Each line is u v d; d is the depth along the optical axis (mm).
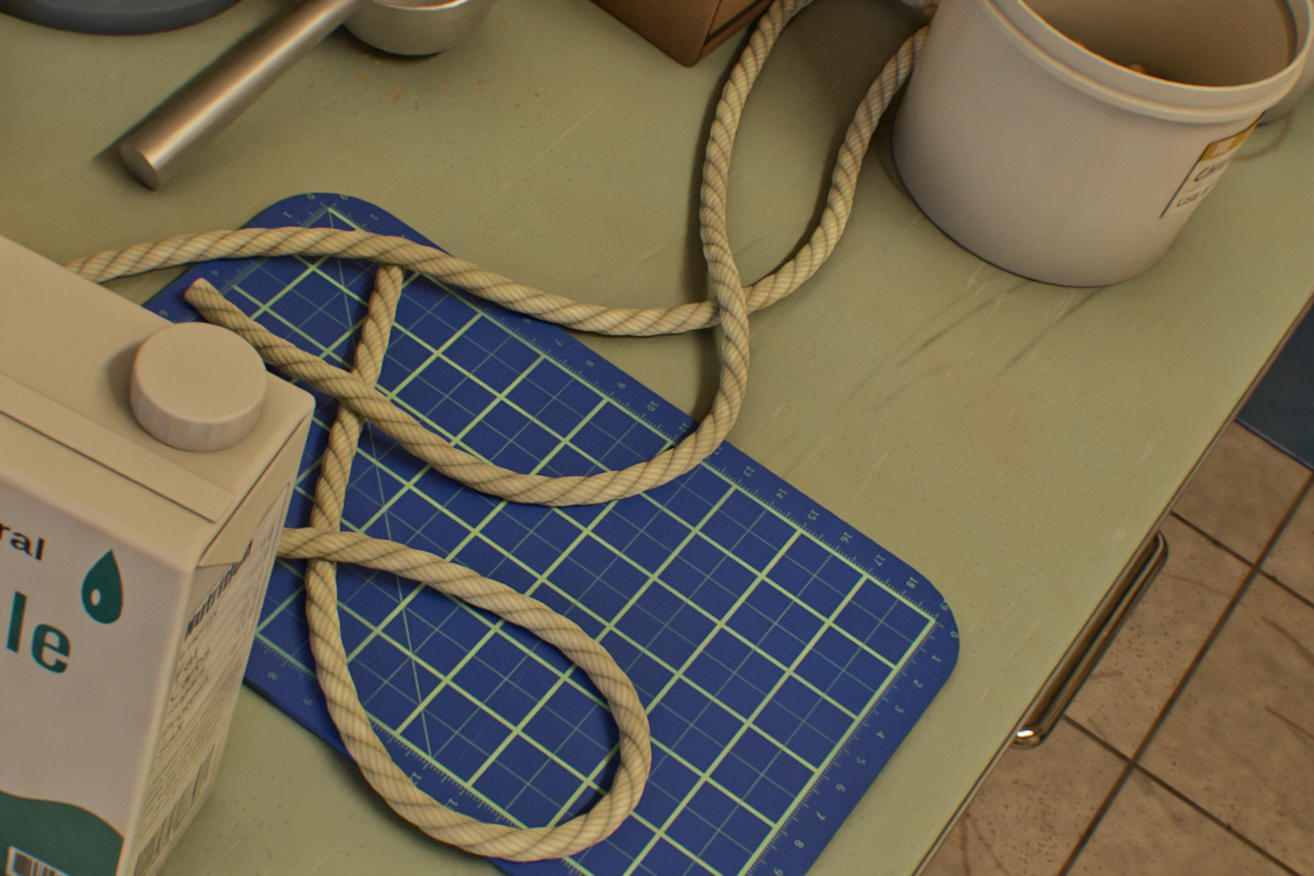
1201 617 2028
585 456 821
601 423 832
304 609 754
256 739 726
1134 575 950
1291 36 919
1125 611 938
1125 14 983
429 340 835
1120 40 990
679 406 851
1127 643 1989
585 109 933
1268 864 1887
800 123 960
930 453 869
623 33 966
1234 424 2181
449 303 848
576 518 804
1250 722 1971
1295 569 2090
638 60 958
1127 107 864
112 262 814
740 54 976
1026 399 898
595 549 798
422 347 832
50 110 860
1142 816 1884
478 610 771
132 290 819
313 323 826
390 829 719
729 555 811
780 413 862
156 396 562
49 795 628
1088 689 1948
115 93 874
